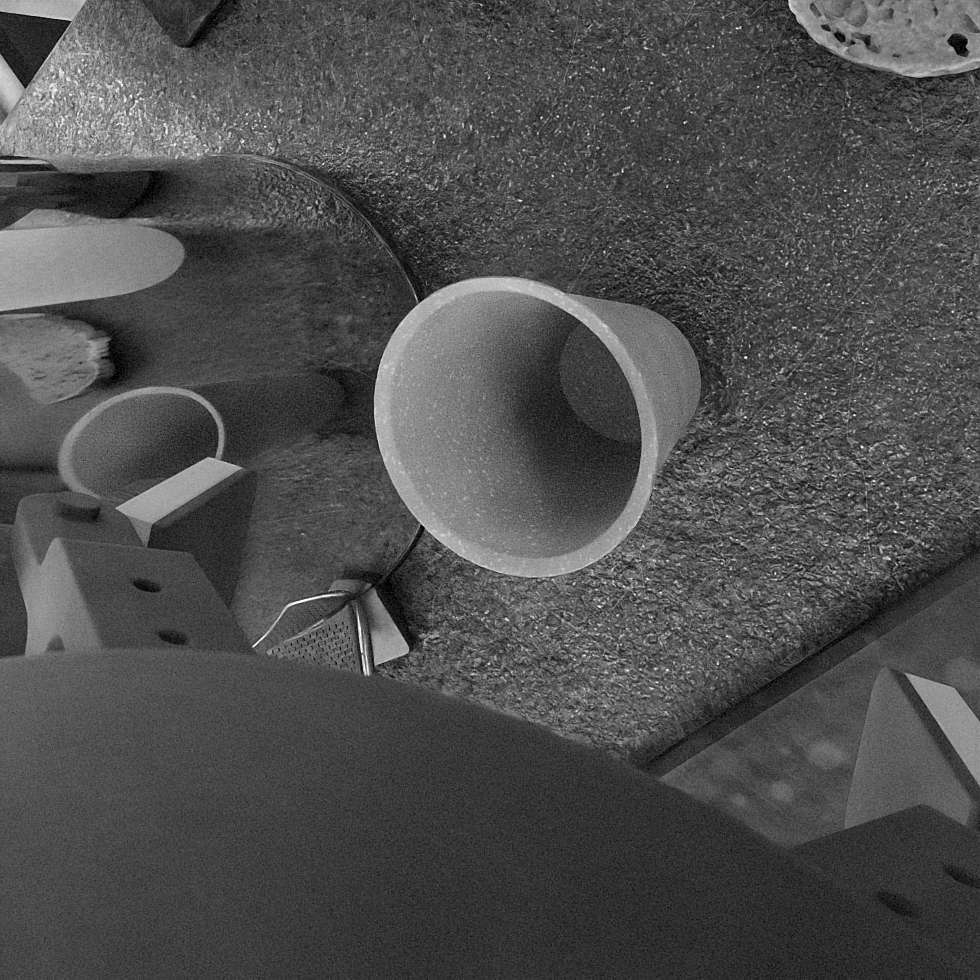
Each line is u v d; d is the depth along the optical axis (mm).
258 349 375
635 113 415
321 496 390
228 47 528
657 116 410
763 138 389
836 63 375
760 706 373
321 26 497
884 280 367
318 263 426
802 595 381
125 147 566
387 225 477
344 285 429
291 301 400
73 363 314
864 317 370
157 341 342
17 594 118
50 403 302
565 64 431
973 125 352
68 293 328
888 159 366
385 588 471
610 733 420
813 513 379
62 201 364
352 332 418
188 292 364
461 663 456
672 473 406
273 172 480
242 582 362
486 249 450
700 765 383
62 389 307
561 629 431
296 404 381
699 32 401
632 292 415
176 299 358
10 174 370
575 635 428
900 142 364
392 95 475
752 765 373
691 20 403
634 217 415
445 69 461
